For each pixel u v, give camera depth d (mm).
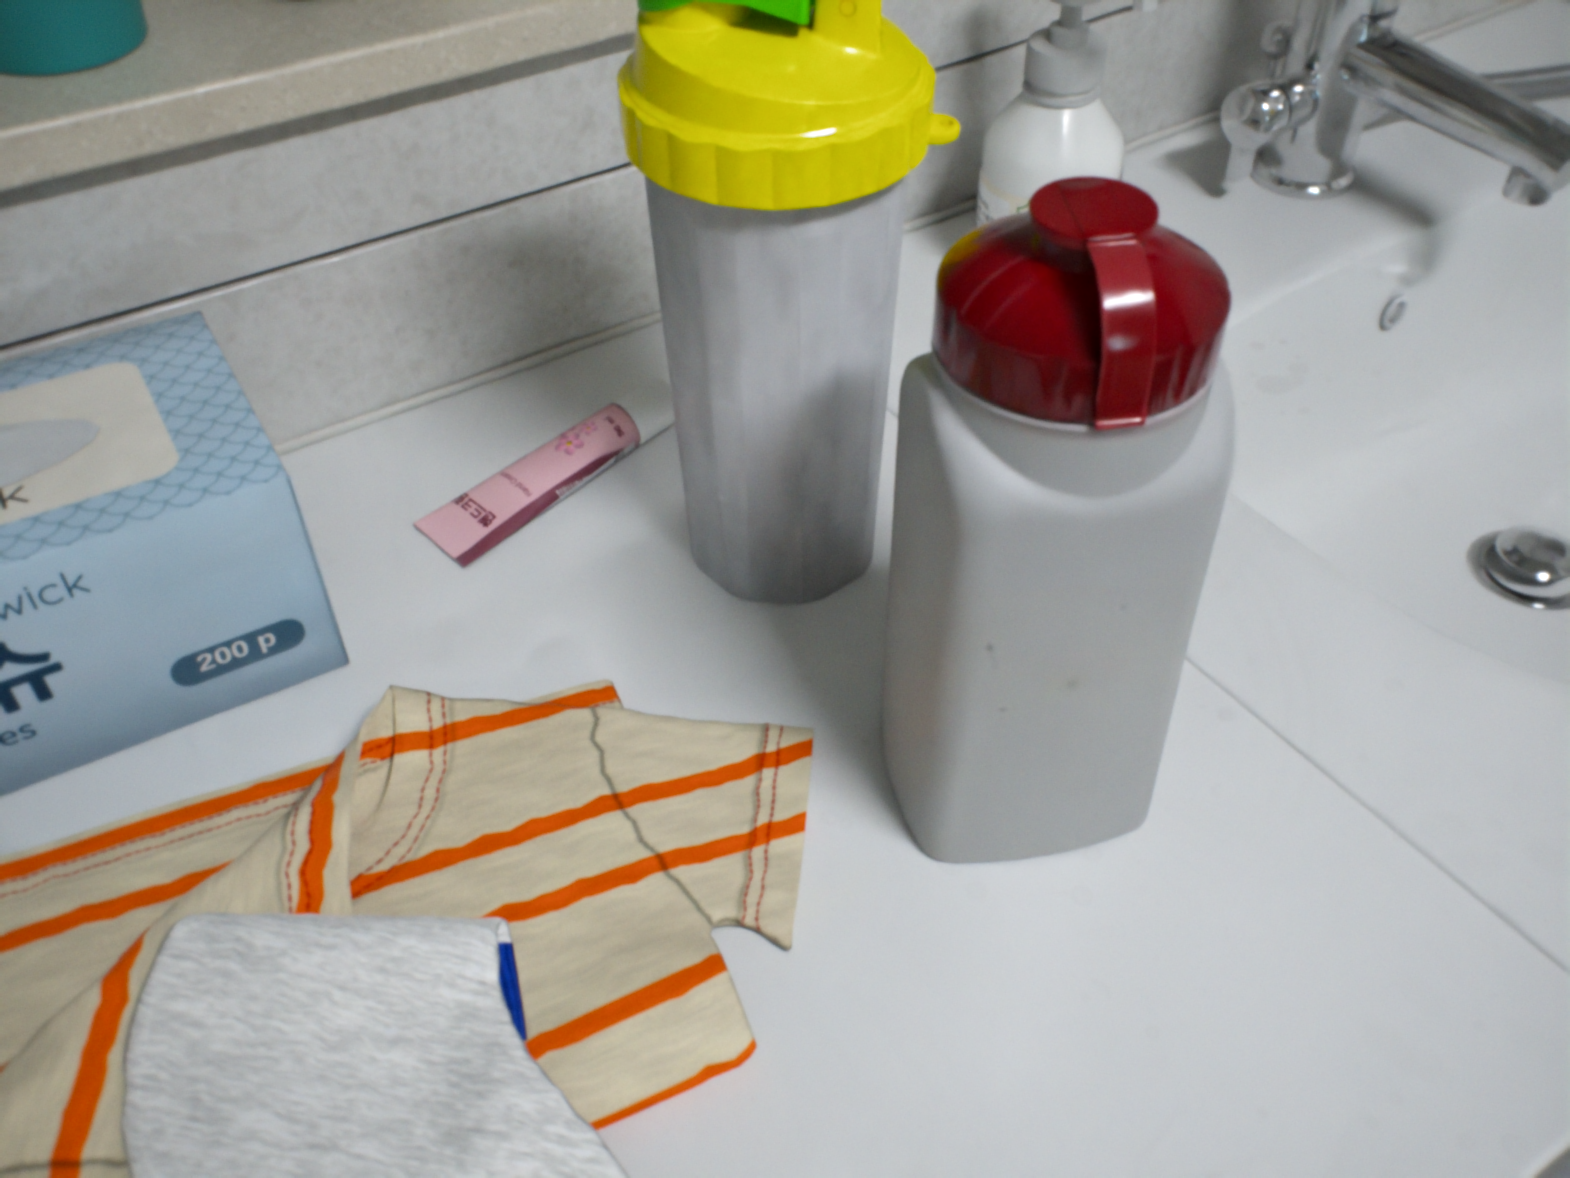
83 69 509
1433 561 764
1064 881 451
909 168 433
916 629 409
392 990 404
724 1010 403
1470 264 789
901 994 422
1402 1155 387
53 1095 384
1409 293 771
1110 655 396
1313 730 496
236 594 477
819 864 456
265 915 415
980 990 423
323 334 594
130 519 445
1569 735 494
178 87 501
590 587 551
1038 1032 413
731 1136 391
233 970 402
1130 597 382
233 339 573
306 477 601
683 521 579
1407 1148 389
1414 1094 400
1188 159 800
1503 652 715
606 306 667
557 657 523
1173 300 338
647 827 458
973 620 382
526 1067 391
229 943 407
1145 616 389
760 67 408
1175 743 492
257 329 576
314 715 504
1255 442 754
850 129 410
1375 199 765
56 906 441
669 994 405
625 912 434
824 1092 400
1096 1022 415
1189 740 493
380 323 606
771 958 431
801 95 404
